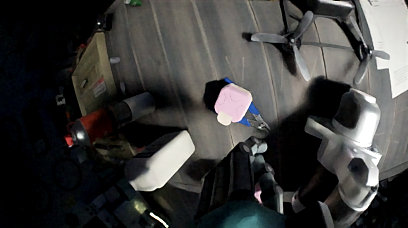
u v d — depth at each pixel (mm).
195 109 320
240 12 209
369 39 114
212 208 76
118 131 453
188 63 287
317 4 123
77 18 1676
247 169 86
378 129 151
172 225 2995
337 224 98
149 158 243
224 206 61
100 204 2144
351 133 131
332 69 177
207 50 261
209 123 318
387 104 126
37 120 1341
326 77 188
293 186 285
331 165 159
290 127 247
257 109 263
